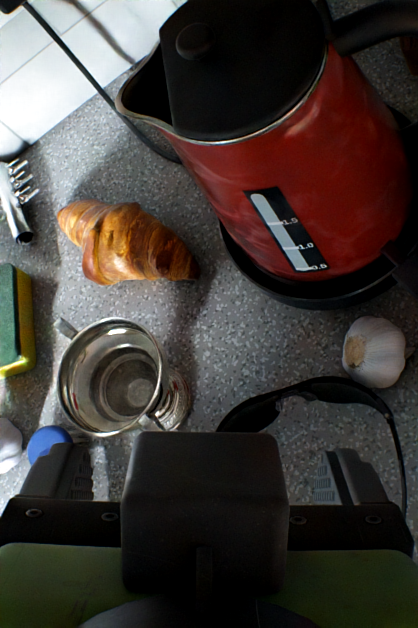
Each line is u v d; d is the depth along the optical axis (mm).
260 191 525
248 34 487
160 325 714
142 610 144
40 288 780
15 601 156
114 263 704
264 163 500
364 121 526
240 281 695
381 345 584
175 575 159
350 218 566
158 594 160
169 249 694
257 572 159
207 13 507
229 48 489
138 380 669
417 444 594
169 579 159
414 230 628
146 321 721
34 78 775
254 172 508
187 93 494
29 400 746
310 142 496
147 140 775
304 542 183
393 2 473
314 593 161
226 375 674
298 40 474
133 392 668
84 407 642
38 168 829
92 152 805
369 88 541
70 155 816
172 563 159
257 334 674
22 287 766
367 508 198
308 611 155
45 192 814
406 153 596
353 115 512
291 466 629
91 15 746
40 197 815
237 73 481
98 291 751
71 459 241
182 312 709
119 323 641
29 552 174
